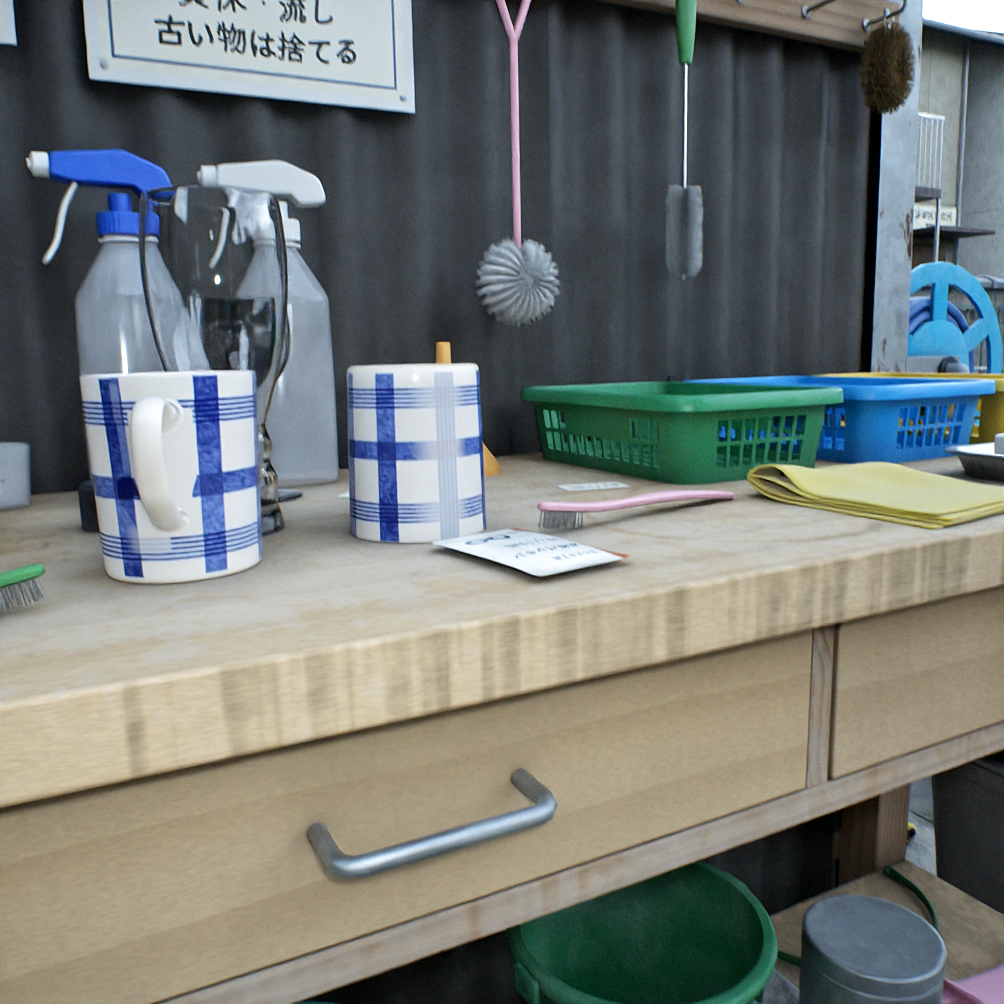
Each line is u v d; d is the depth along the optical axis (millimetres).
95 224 716
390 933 402
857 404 769
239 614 366
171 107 725
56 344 718
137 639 335
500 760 414
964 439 827
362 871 346
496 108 860
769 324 1059
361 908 391
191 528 414
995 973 925
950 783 1177
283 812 368
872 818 1127
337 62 774
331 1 765
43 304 712
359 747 380
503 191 880
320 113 786
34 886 326
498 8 788
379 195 830
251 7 735
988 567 500
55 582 425
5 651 324
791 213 1069
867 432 770
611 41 908
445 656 346
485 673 355
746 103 1015
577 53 907
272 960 375
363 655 329
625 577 412
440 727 397
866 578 453
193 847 352
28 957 329
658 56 942
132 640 334
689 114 981
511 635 358
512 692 362
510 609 365
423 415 485
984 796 1133
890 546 462
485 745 409
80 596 399
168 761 301
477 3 834
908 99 1106
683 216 908
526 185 896
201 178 680
